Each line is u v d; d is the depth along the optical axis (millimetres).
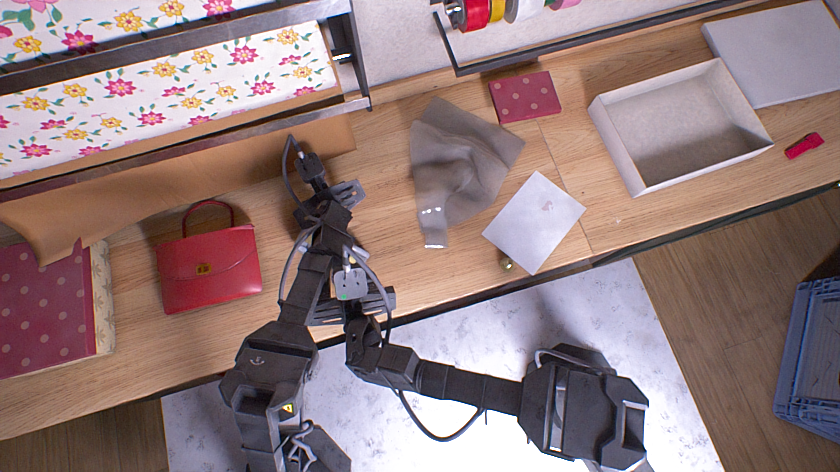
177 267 873
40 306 813
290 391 511
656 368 871
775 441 1665
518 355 876
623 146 946
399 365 542
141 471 1619
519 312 900
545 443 468
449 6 708
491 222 959
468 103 1043
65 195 788
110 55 497
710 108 1042
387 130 1021
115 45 507
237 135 719
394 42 874
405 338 883
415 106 1039
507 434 835
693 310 1802
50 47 490
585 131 1024
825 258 1868
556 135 1021
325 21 768
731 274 1845
